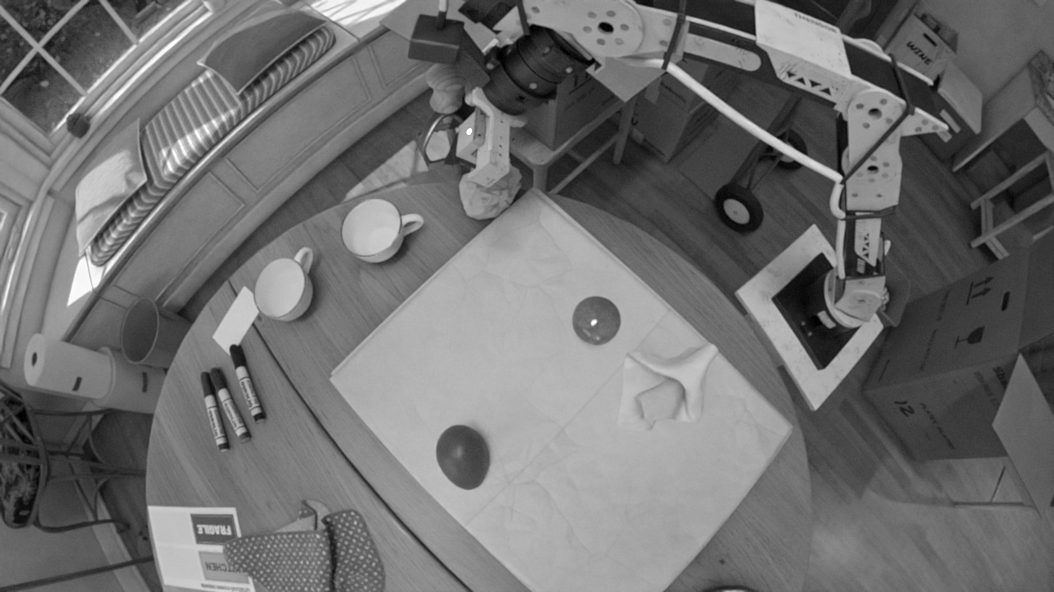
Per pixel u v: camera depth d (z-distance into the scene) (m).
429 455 0.489
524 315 0.542
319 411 0.525
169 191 1.025
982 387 0.712
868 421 1.206
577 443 0.493
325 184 1.515
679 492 0.470
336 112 1.400
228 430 0.512
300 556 0.445
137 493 1.119
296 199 1.498
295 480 0.494
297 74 1.136
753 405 0.501
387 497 0.491
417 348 0.530
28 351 0.698
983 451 0.781
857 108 0.224
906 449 1.153
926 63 1.384
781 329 0.571
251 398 0.513
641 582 0.435
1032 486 0.475
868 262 0.372
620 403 0.504
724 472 0.475
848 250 0.373
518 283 0.555
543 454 0.489
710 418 0.498
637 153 1.540
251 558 0.445
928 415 0.969
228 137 1.077
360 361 0.524
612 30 0.267
